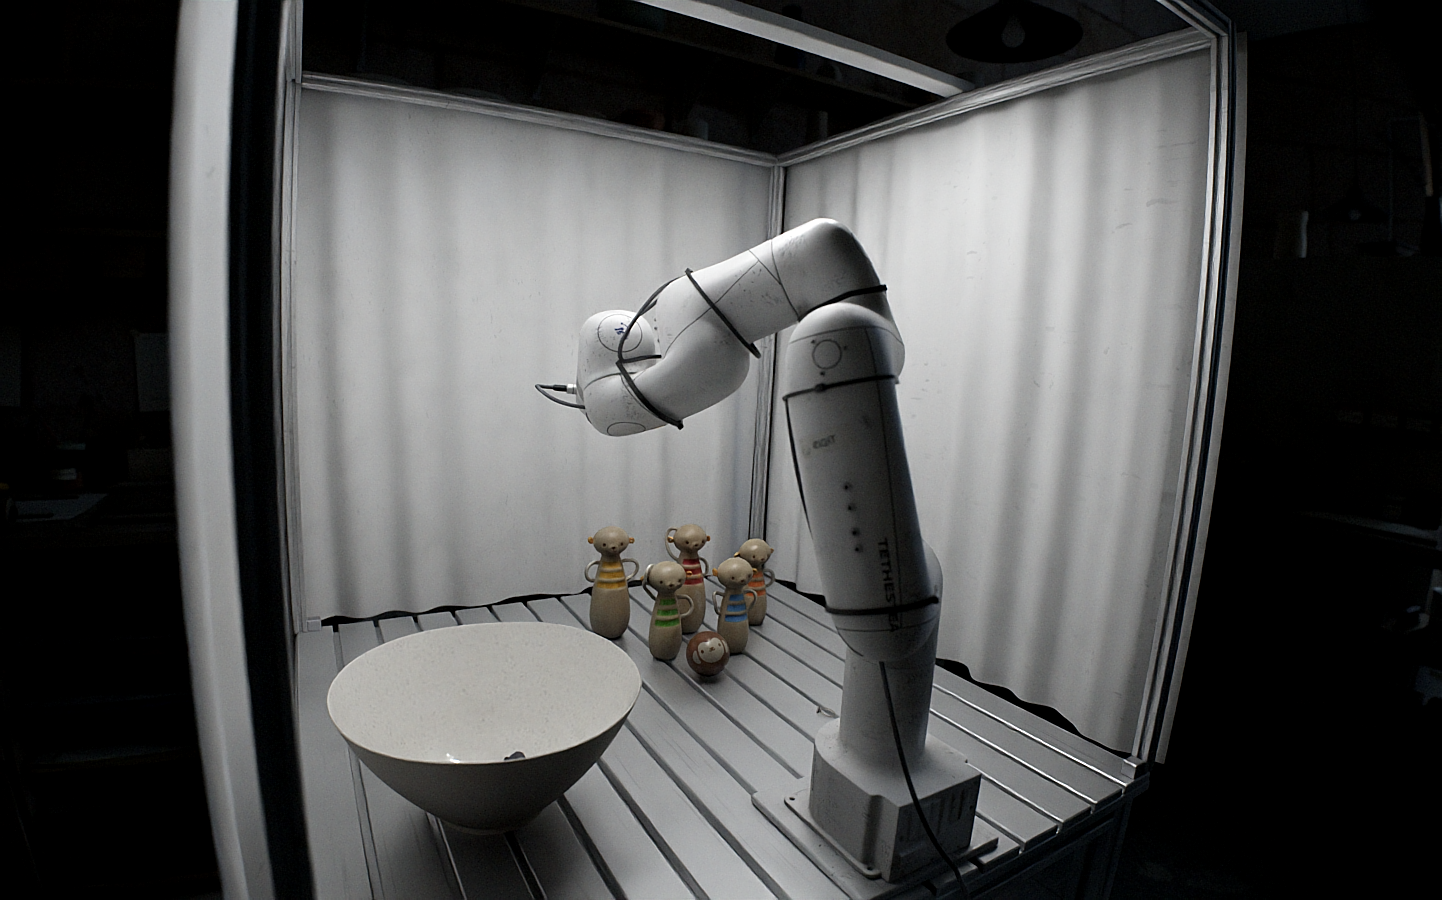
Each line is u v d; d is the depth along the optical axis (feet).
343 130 3.286
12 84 4.334
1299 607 7.586
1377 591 7.840
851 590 1.689
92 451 5.723
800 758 2.566
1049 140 2.880
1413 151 10.692
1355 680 7.422
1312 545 8.585
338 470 3.524
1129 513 2.598
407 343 3.571
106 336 5.661
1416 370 7.402
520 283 3.855
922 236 3.545
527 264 3.852
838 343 1.649
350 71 6.269
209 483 1.408
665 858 2.012
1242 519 8.201
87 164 5.379
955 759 2.092
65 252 4.778
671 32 7.678
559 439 4.017
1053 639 2.965
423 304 3.625
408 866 1.894
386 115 3.382
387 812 2.122
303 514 3.462
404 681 2.375
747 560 3.746
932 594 1.708
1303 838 5.668
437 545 3.835
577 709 2.433
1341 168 12.006
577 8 7.154
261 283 0.937
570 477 4.070
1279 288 8.873
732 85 7.993
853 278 1.945
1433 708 6.328
